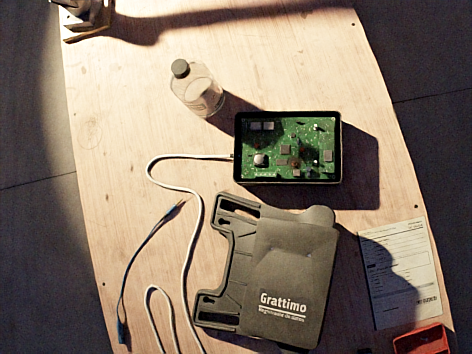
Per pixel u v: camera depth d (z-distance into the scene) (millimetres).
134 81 962
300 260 727
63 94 1975
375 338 759
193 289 855
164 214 894
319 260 711
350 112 841
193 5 961
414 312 749
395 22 1668
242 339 816
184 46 948
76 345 1756
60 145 1931
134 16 994
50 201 1896
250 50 910
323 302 693
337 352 771
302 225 738
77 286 1798
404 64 1633
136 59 971
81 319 1770
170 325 847
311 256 719
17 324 1842
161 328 856
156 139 925
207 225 870
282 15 907
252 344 810
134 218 908
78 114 983
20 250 1896
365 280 783
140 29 983
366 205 805
